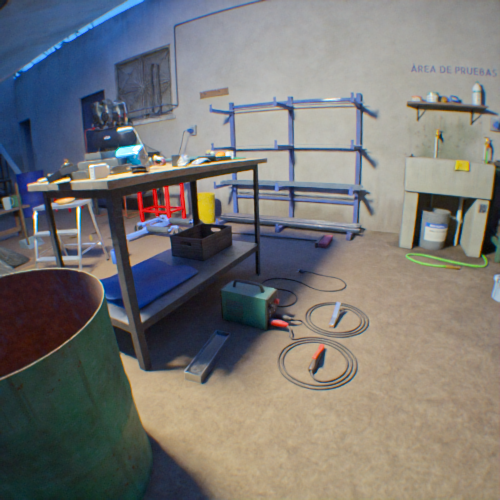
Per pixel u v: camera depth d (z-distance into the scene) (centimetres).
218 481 76.9
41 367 43.8
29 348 88.7
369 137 295.8
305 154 335.8
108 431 58.9
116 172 114.5
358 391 109.1
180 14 345.2
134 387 116.0
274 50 309.9
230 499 71.1
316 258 250.4
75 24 260.0
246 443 90.4
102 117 414.5
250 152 367.4
